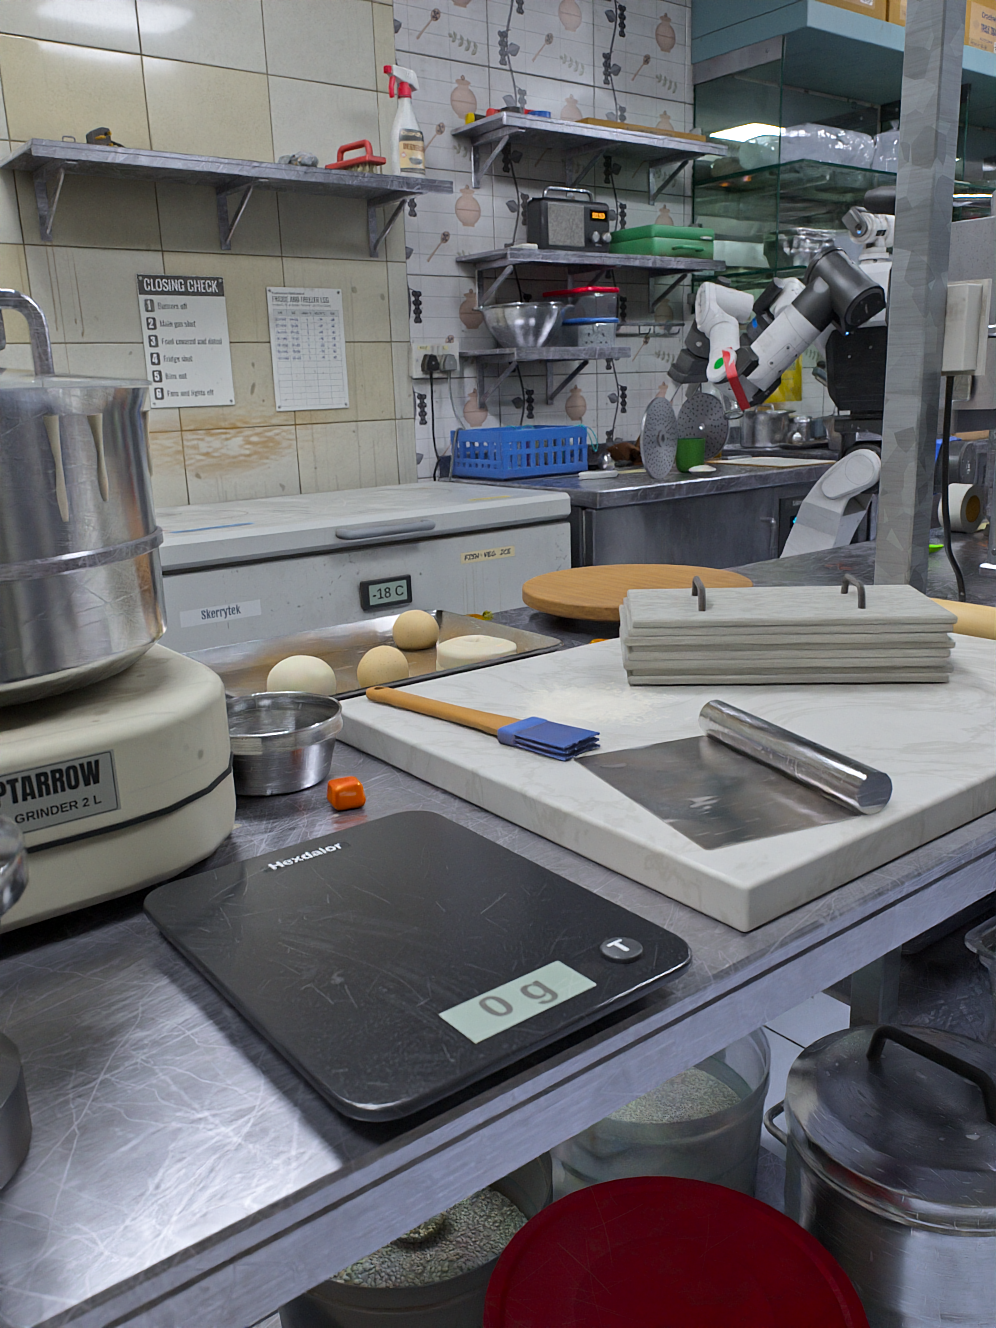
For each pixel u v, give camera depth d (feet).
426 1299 3.063
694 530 9.058
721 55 10.653
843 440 8.063
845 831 1.791
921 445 3.442
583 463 9.755
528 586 3.837
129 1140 1.228
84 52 7.538
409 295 9.467
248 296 8.579
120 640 1.773
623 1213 2.919
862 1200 2.901
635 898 1.759
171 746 1.745
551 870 1.870
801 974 1.658
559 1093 1.363
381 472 9.620
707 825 1.825
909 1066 3.243
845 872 1.770
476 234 9.776
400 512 7.301
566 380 10.382
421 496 8.269
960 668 2.739
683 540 8.998
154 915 1.633
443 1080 1.221
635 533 8.638
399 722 2.452
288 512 7.487
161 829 1.747
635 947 1.476
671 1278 2.699
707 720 2.242
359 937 1.545
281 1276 1.144
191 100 8.037
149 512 1.874
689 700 2.545
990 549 4.074
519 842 1.989
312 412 9.102
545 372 10.549
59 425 1.626
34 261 7.584
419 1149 1.231
